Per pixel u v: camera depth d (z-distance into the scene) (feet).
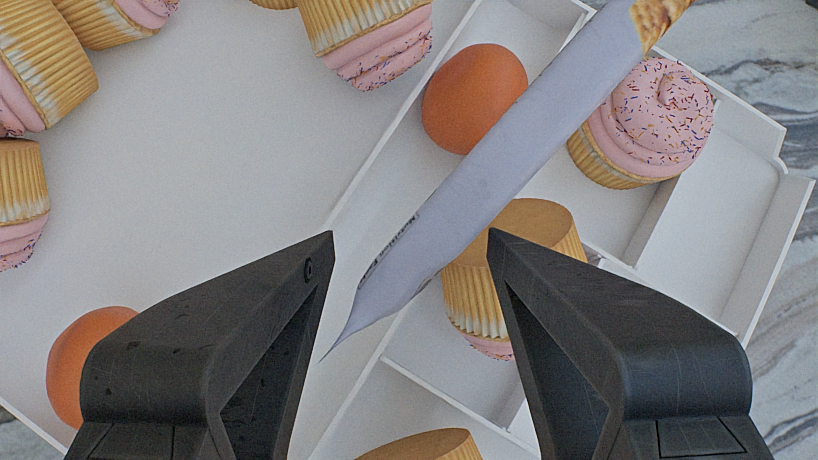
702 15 0.942
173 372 0.235
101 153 0.829
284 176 0.836
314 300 0.419
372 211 0.831
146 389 0.233
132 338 0.253
